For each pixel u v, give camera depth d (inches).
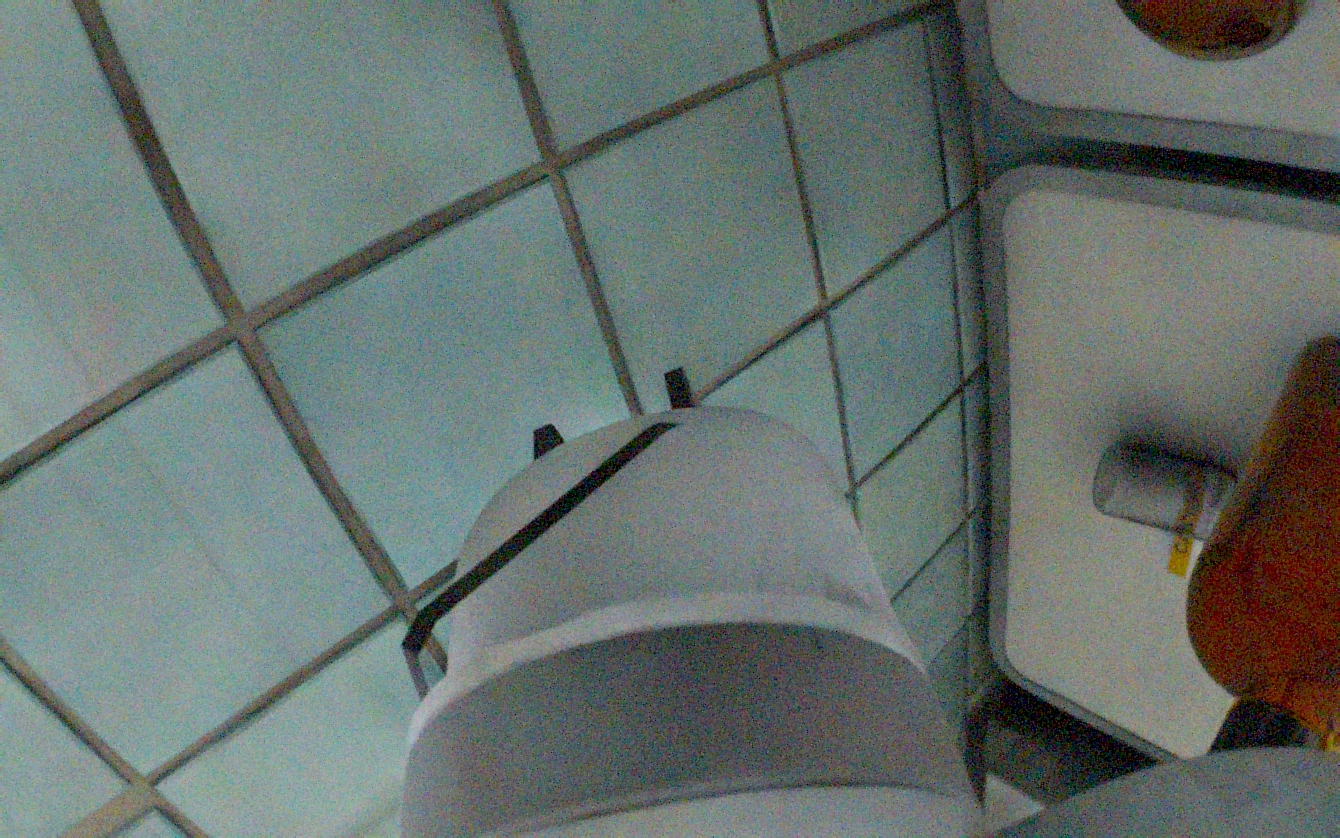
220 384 7.68
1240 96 9.93
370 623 9.77
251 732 8.89
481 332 9.49
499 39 8.50
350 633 9.47
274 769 9.23
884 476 16.24
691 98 10.59
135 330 6.99
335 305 8.26
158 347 7.18
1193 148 10.95
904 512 17.25
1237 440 12.91
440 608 3.78
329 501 8.87
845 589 3.97
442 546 9.99
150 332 7.09
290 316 7.99
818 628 3.35
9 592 6.70
